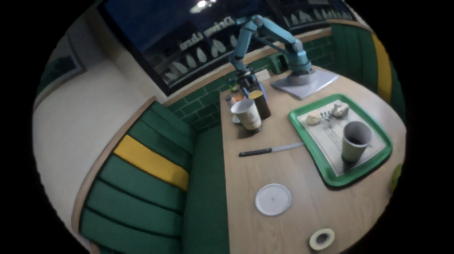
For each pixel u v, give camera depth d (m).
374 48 0.260
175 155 0.891
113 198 0.405
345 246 0.077
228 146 0.530
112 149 0.524
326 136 0.324
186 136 1.142
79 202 0.248
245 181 0.371
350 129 0.219
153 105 0.990
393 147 0.133
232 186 0.380
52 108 0.287
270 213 0.258
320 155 0.297
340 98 0.377
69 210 0.203
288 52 0.539
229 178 0.409
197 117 1.221
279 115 0.511
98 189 0.371
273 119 0.512
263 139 0.462
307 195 0.247
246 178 0.378
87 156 0.450
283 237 0.198
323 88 0.478
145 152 0.703
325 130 0.339
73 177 0.327
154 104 1.007
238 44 0.418
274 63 0.749
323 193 0.226
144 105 0.874
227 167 0.449
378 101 0.248
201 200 0.709
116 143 0.559
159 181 0.665
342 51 0.641
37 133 0.152
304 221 0.203
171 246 0.440
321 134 0.339
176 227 0.554
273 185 0.311
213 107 1.154
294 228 0.203
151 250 0.351
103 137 0.584
